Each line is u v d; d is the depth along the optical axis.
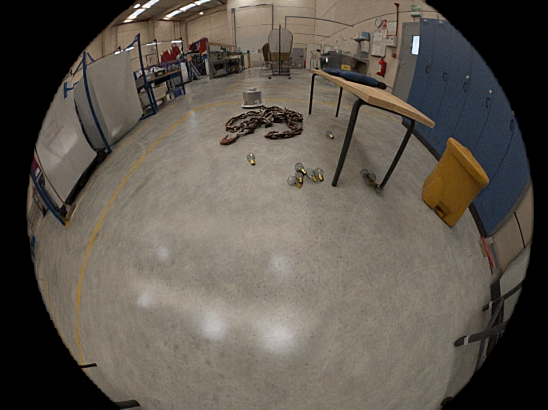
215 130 1.103
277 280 0.465
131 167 0.892
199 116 1.395
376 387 0.203
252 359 0.312
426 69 0.657
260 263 0.498
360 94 0.342
